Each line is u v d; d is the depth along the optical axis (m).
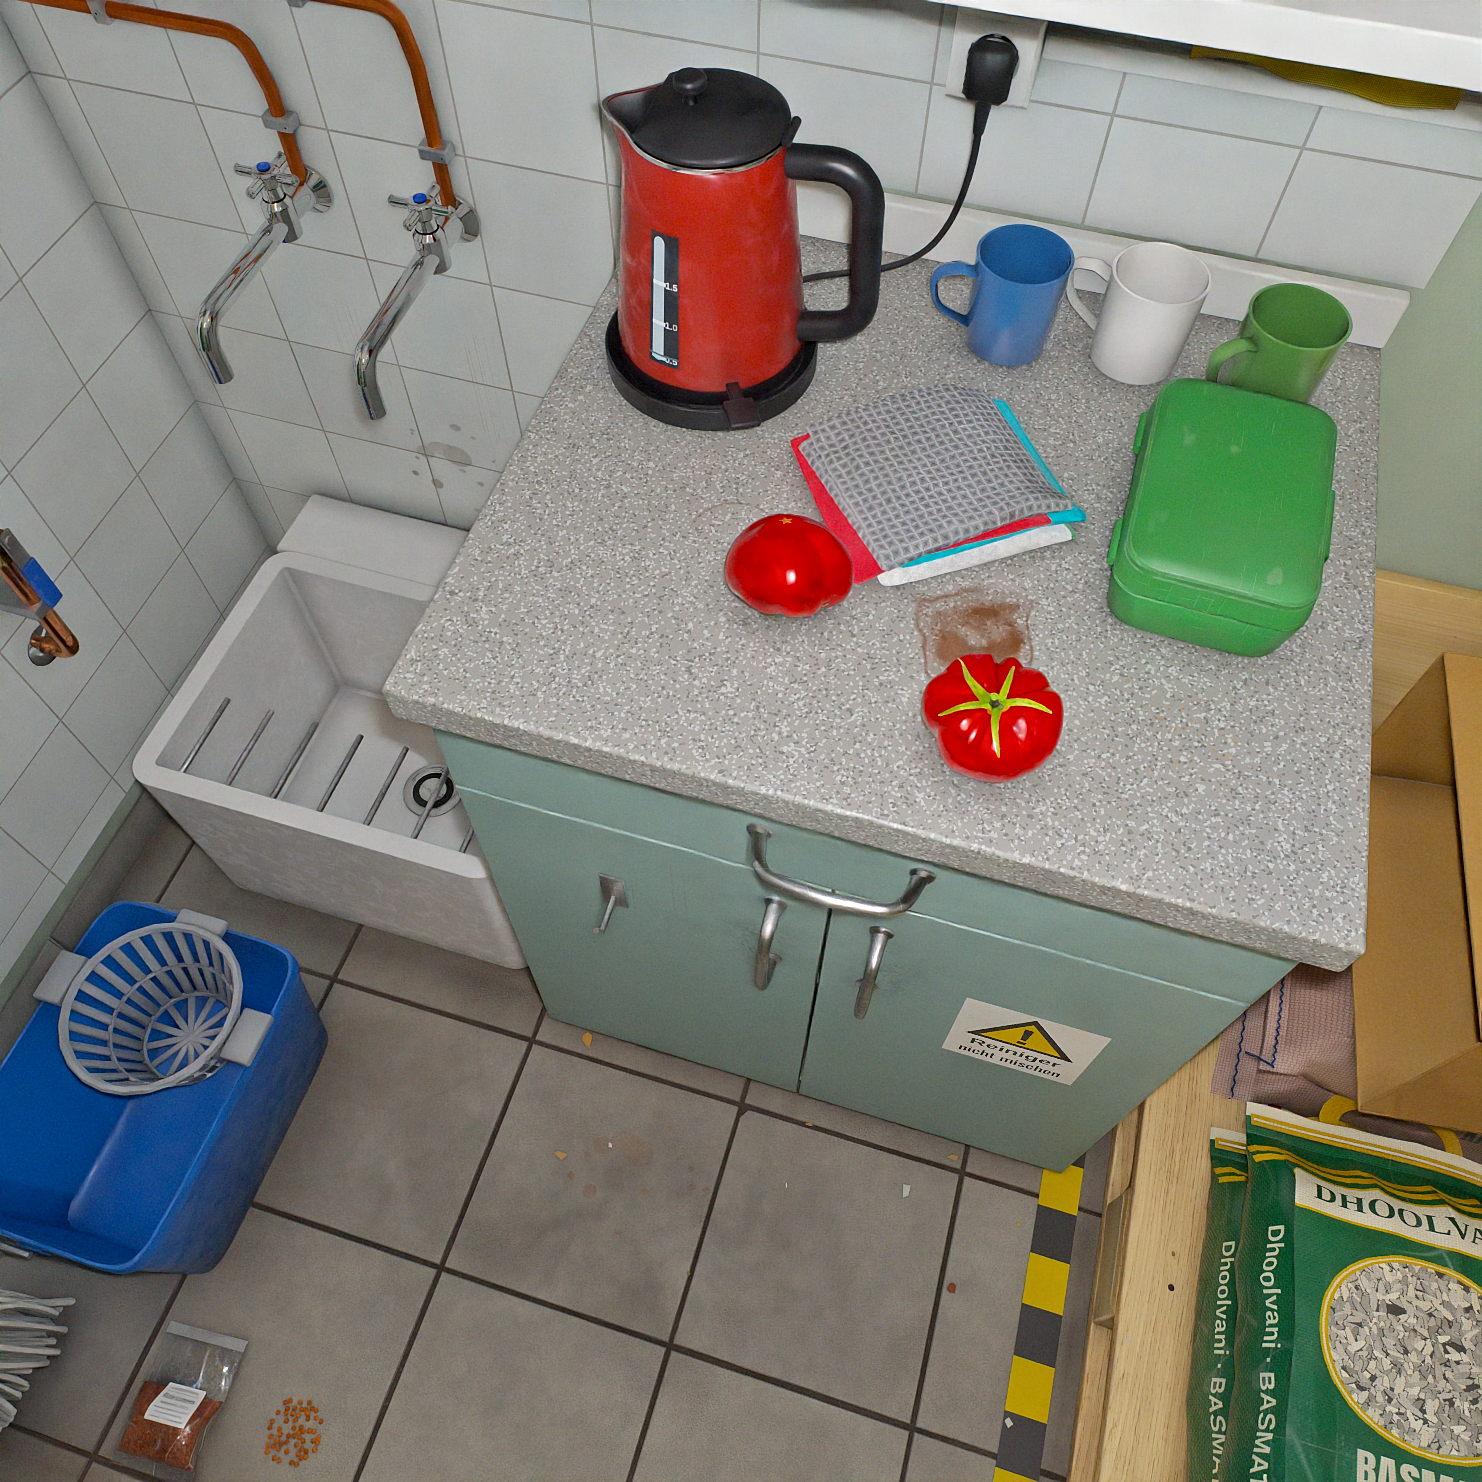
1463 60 0.528
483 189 1.197
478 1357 1.418
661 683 0.844
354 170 1.224
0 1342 1.319
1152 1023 0.992
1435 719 1.215
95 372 1.436
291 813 1.439
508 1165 1.533
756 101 0.836
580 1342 1.427
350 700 1.871
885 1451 1.371
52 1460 1.359
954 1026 1.130
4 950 1.536
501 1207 1.507
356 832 1.426
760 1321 1.441
